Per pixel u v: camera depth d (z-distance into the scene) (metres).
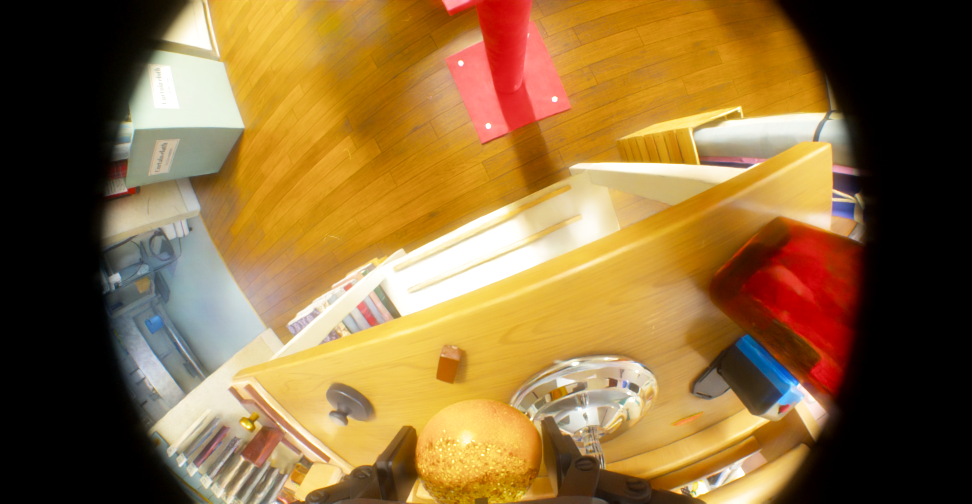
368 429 0.261
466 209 0.952
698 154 0.425
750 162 0.337
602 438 0.182
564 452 0.079
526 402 0.181
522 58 0.514
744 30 0.493
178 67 0.514
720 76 0.605
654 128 0.623
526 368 0.178
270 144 0.937
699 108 0.676
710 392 0.169
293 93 0.836
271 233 1.130
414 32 0.717
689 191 0.238
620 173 0.427
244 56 0.764
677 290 0.140
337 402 0.216
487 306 0.161
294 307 1.315
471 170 0.894
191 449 0.533
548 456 0.094
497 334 0.169
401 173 0.928
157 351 1.770
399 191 0.957
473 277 0.810
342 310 0.613
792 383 0.092
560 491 0.059
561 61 0.708
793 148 0.105
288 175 0.988
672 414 0.189
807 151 0.090
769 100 0.576
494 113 0.797
